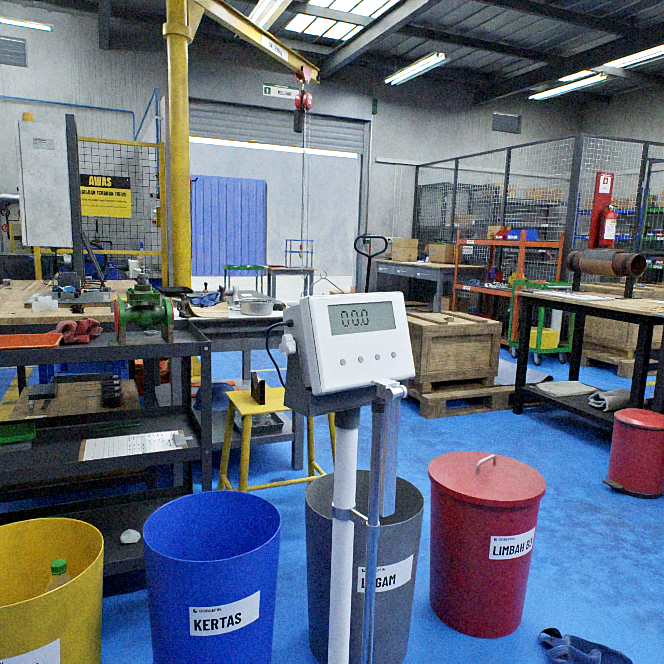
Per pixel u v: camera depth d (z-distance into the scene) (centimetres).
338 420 107.5
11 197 625.2
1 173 633.0
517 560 160.4
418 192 852.3
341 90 754.6
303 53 738.1
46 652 111.5
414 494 160.8
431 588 176.0
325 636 148.9
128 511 205.2
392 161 821.2
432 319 375.8
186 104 399.5
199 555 154.3
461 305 703.4
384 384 97.1
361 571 140.3
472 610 163.2
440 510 165.4
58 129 270.4
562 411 387.1
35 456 170.8
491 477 165.0
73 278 239.7
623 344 506.3
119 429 195.6
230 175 1426.9
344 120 777.8
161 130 442.1
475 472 167.1
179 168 403.4
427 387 371.0
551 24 616.1
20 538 135.5
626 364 487.2
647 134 841.7
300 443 273.8
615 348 514.3
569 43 672.9
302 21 636.1
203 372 168.0
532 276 633.3
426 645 160.8
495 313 686.2
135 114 676.9
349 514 110.6
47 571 138.6
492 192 846.4
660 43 576.7
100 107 656.0
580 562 205.2
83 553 136.6
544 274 616.1
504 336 602.1
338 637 115.4
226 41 696.3
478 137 878.2
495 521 155.7
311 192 1521.9
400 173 834.3
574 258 370.4
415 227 853.6
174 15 385.3
